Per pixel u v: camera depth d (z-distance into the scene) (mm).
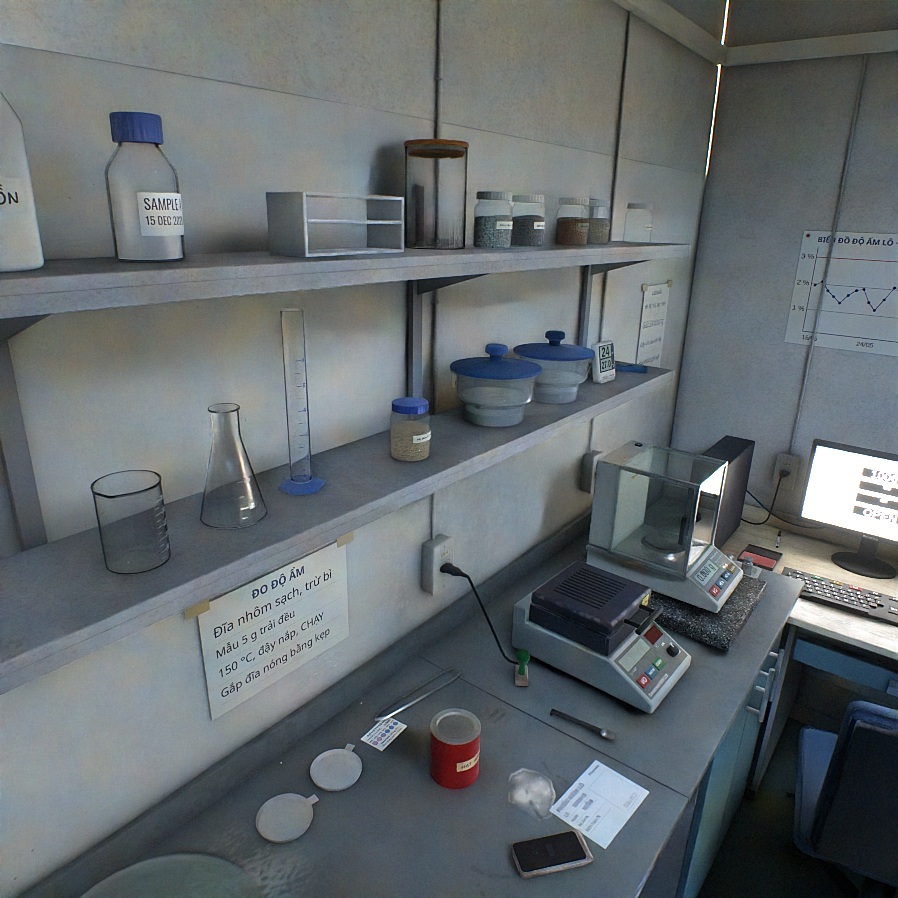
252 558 754
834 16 1891
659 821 1048
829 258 2053
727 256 2248
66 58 684
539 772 1140
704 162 2191
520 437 1178
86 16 688
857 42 1850
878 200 1941
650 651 1352
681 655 1380
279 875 947
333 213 1014
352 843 1001
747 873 1893
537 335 1580
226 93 835
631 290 1951
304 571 1132
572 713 1280
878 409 2079
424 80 1100
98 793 912
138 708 935
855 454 2019
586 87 1505
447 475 1025
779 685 1936
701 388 2418
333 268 754
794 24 1957
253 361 961
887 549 2146
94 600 655
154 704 955
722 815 1729
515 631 1434
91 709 877
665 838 1018
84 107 709
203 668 1012
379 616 1335
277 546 781
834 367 2128
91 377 782
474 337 1380
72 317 750
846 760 1310
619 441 2138
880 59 1851
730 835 2015
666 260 2114
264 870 954
